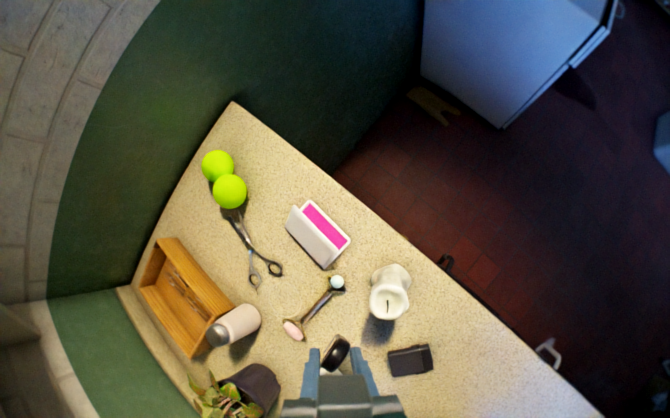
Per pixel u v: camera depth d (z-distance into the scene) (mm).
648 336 671
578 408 234
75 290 380
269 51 466
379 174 1276
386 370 353
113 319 431
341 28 574
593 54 913
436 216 1183
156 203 490
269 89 553
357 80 846
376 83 982
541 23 438
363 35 667
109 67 236
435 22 771
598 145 921
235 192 395
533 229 1032
